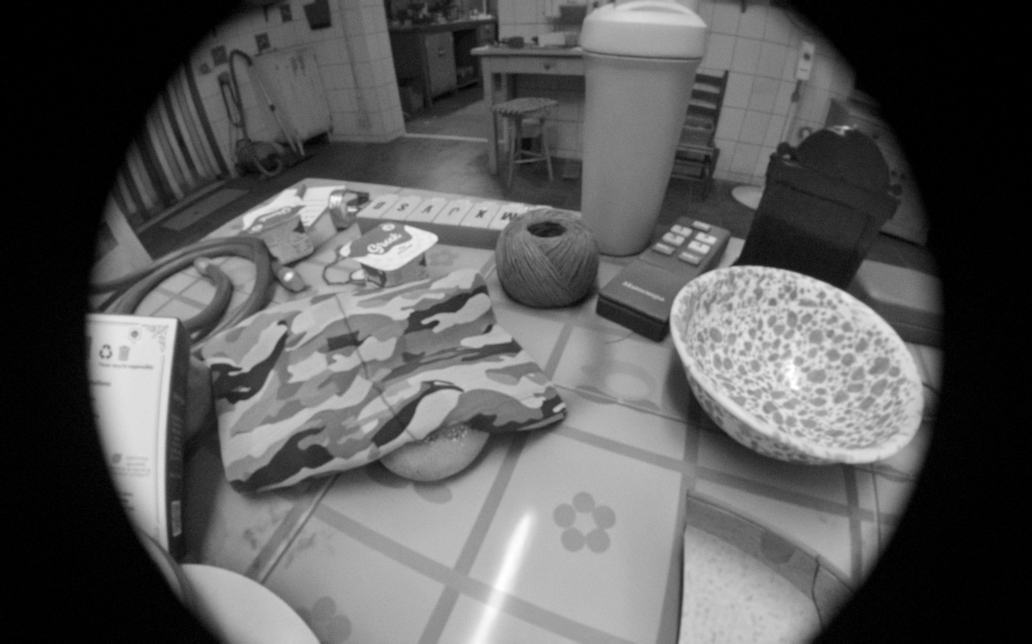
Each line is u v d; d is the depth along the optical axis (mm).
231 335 245
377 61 2828
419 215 395
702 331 257
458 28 4210
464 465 204
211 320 310
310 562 177
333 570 175
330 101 3128
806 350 248
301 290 350
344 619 158
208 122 2499
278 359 225
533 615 160
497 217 386
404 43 3777
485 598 166
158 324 177
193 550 177
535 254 282
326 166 2855
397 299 252
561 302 308
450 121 3673
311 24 2641
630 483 205
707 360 257
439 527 191
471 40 4697
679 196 2214
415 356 242
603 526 189
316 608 161
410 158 2864
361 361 225
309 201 494
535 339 291
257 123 2912
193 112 2361
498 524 192
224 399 222
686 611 143
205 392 222
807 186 242
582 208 370
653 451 219
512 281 303
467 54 4841
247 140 2654
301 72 2796
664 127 282
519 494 203
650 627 154
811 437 214
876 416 190
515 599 166
